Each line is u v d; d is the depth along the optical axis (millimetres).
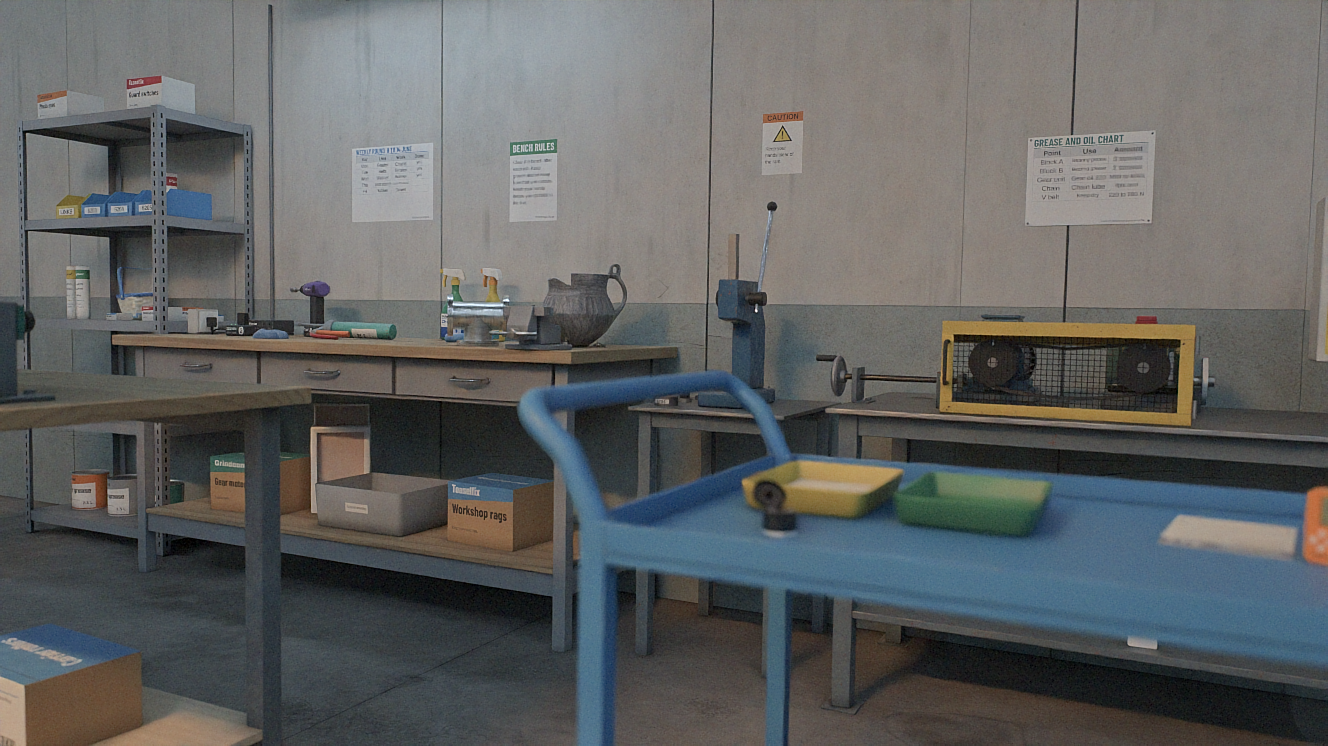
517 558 3063
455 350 2986
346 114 4069
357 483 3661
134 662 1783
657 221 3472
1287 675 2113
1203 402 2532
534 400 878
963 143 3008
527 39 3671
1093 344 2334
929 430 2419
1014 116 2941
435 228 3897
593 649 846
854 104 3149
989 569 700
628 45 3490
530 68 3671
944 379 2334
